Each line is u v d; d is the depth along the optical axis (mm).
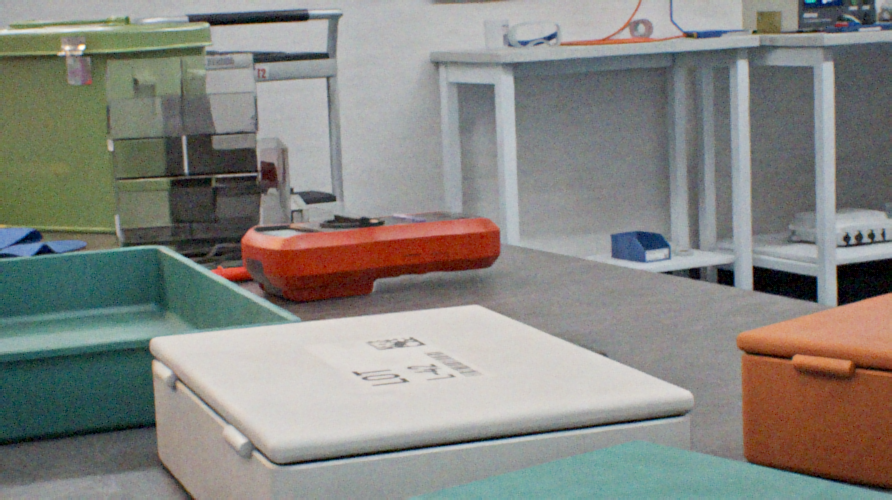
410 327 746
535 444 592
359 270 1138
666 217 6153
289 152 5506
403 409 600
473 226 1172
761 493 485
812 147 6403
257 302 893
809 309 1035
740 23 6211
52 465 759
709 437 757
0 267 1080
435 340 716
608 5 5966
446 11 5699
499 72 5346
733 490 489
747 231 5800
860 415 671
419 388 631
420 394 622
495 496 493
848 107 6458
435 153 5731
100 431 813
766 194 6333
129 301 1106
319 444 569
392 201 5679
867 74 6482
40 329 1056
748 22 5910
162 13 5282
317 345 715
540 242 5938
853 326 707
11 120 1550
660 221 6143
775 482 495
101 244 1451
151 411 816
